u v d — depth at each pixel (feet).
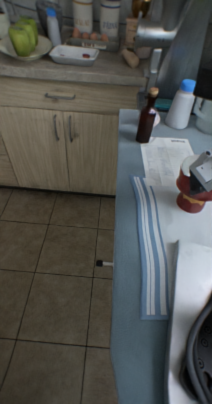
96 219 4.758
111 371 3.047
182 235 1.161
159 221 1.217
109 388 2.934
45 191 5.180
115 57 3.264
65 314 3.497
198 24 1.750
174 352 0.774
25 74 2.851
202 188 0.890
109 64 3.044
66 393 2.885
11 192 5.138
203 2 1.687
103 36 3.324
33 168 4.346
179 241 1.079
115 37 3.526
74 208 4.926
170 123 1.867
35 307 3.539
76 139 3.741
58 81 3.016
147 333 0.856
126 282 0.984
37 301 3.601
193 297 0.905
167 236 1.154
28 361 3.070
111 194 4.788
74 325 3.401
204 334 0.788
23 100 3.264
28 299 3.613
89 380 2.972
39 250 4.202
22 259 4.065
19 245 4.249
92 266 4.048
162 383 0.760
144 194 1.346
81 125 3.527
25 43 2.818
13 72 2.843
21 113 3.434
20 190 5.193
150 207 1.280
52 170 4.350
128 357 0.800
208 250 1.055
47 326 3.369
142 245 1.109
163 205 1.296
